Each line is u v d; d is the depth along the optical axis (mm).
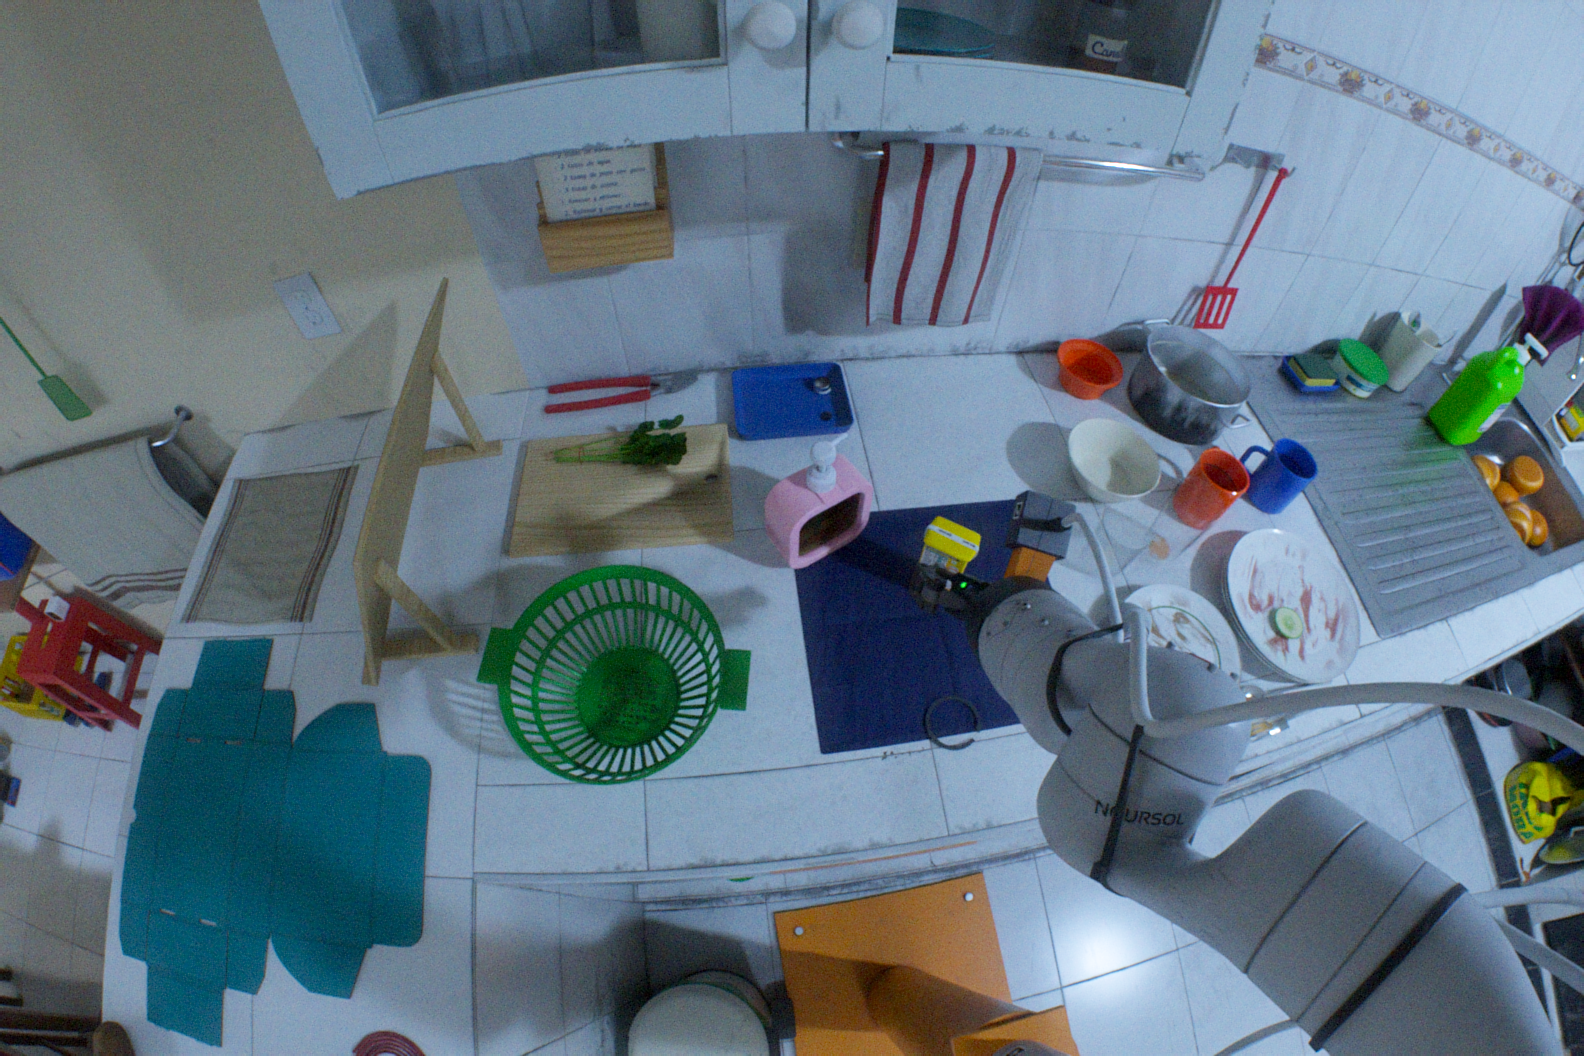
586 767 614
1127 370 1025
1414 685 135
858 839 616
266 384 877
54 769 1320
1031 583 418
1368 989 108
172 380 818
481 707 692
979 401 972
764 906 1336
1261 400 991
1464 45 504
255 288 732
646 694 698
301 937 515
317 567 794
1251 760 639
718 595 781
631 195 698
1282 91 639
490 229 751
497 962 585
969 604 455
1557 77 480
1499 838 1164
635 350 960
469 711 688
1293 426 961
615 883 644
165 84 461
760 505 857
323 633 737
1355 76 598
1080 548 818
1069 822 227
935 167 677
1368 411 996
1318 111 656
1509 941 100
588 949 899
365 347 865
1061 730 293
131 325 709
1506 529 826
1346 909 128
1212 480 838
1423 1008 92
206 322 752
